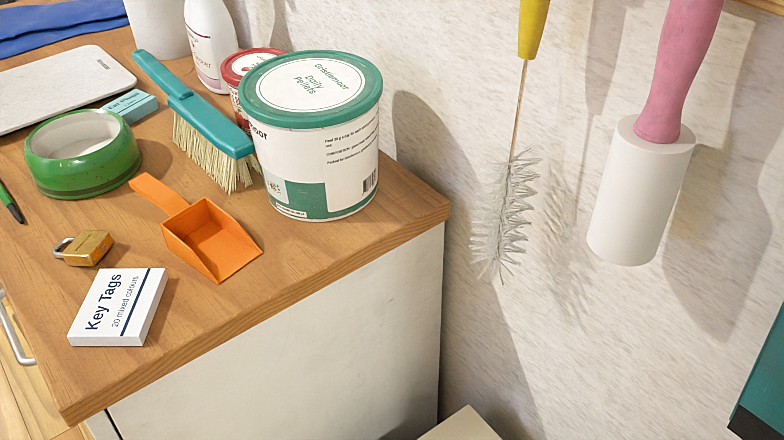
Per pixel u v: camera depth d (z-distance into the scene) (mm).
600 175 561
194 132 795
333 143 642
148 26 973
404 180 763
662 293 561
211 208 696
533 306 722
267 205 734
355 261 682
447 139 720
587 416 728
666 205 451
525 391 813
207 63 891
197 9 854
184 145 815
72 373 566
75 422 555
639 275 574
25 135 855
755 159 442
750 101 428
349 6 766
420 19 669
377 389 865
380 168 782
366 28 756
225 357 644
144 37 989
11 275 659
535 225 660
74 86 915
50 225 716
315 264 661
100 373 565
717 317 524
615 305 615
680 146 428
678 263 533
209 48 872
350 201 703
